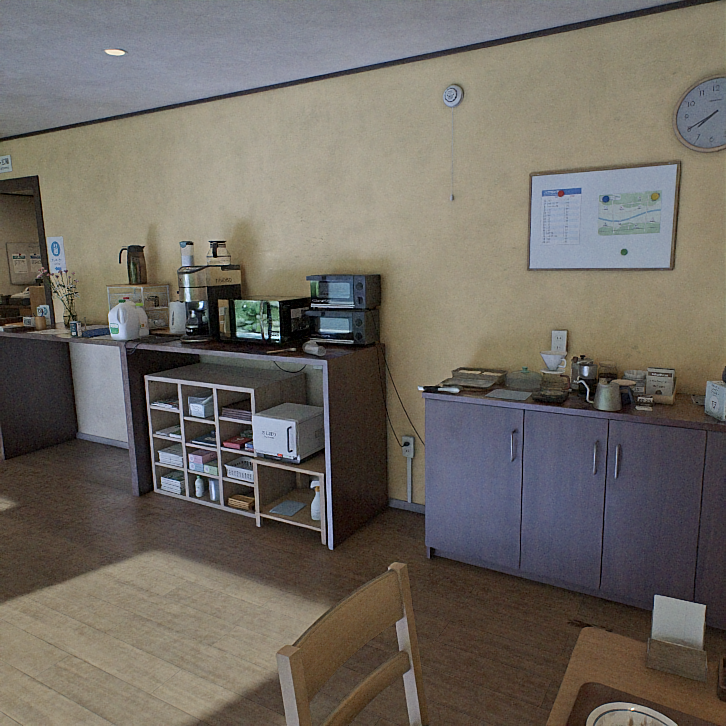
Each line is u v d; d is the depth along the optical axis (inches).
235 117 147.79
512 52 112.70
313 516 128.69
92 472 170.16
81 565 118.93
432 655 90.25
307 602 104.55
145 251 171.79
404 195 128.47
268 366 155.62
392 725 77.18
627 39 102.99
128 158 169.03
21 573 116.49
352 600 50.08
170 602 105.51
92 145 175.67
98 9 95.97
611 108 105.90
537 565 106.43
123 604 105.26
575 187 110.53
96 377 192.86
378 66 125.74
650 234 105.60
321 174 138.04
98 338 153.96
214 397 138.43
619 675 44.86
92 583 112.28
